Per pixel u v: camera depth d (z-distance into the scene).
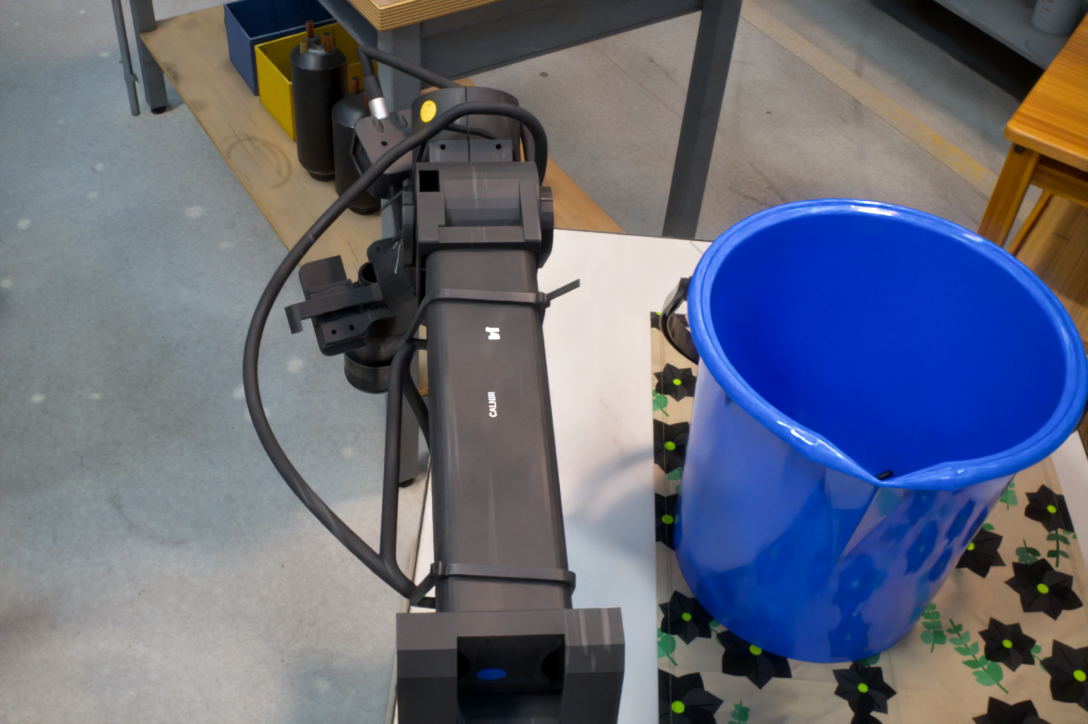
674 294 0.876
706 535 0.911
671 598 0.967
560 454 1.076
